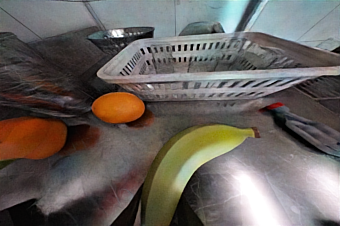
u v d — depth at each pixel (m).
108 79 0.106
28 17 0.212
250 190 0.097
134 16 0.396
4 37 0.091
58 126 0.138
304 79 0.113
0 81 0.094
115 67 0.147
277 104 0.150
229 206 0.090
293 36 0.488
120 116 0.114
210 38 0.231
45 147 0.117
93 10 0.375
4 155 0.093
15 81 0.101
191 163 0.085
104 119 0.114
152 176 0.083
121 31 0.363
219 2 0.361
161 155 0.096
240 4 0.368
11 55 0.094
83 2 0.353
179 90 0.145
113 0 0.350
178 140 0.098
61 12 0.278
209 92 0.153
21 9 0.203
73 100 0.156
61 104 0.146
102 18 0.400
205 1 0.358
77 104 0.164
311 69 0.091
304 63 0.134
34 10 0.222
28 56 0.106
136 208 0.074
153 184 0.077
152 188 0.076
